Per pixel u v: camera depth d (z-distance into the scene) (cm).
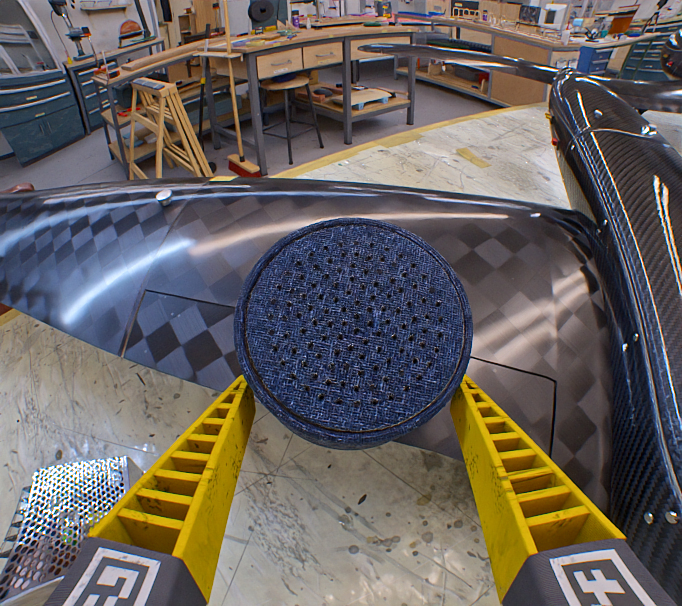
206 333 28.7
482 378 25.4
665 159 29.9
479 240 31.2
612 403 23.0
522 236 31.4
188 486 10.2
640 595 6.2
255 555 27.9
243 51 187.3
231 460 12.4
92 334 29.6
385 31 230.7
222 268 31.2
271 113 306.0
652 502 16.3
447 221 32.8
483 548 27.4
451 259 30.2
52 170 307.8
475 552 27.2
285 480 32.9
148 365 28.0
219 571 26.6
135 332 29.2
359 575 26.7
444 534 28.8
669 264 21.9
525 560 7.3
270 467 33.7
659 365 19.0
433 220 32.9
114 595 6.2
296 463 34.0
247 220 33.8
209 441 11.9
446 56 101.7
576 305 27.2
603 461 21.3
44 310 31.3
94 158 307.5
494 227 32.2
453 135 82.2
